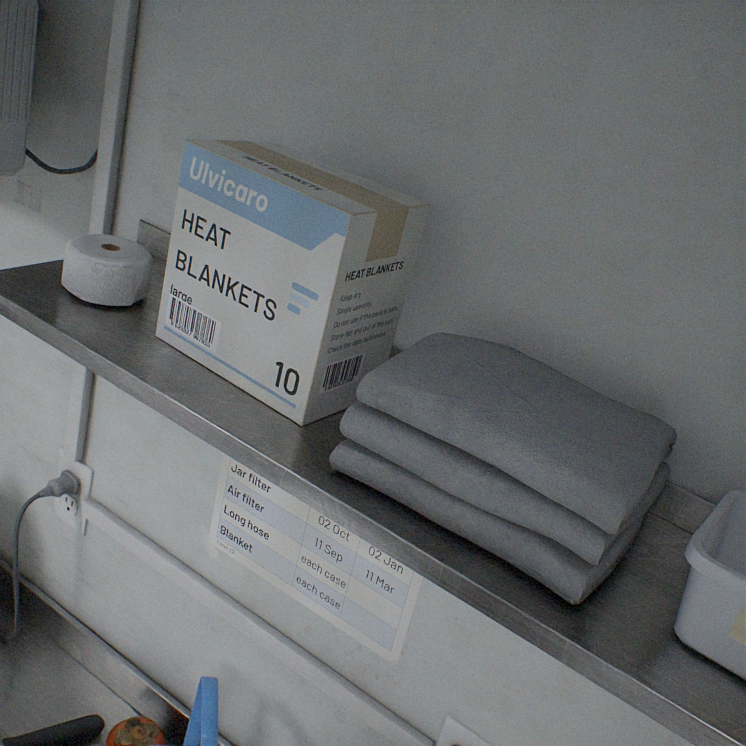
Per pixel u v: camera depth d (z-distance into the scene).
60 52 1.124
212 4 0.978
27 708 1.278
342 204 0.753
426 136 0.872
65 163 1.165
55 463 1.324
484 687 0.983
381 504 0.733
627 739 0.899
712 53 0.716
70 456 1.272
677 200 0.756
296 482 0.746
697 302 0.766
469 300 0.886
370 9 0.874
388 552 0.709
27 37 1.015
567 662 0.641
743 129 0.716
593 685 0.907
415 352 0.763
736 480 0.782
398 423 0.722
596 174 0.789
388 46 0.872
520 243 0.843
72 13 1.097
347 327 0.804
